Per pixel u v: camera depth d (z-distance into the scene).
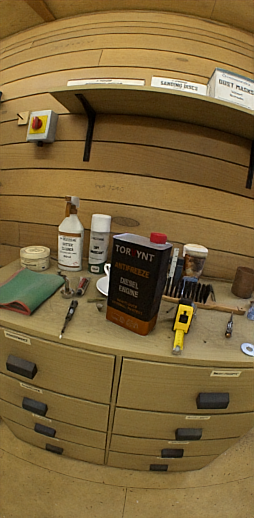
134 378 0.383
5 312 0.398
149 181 0.682
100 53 0.501
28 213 0.755
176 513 0.403
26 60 0.497
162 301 0.567
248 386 0.376
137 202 0.711
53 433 0.511
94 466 0.666
